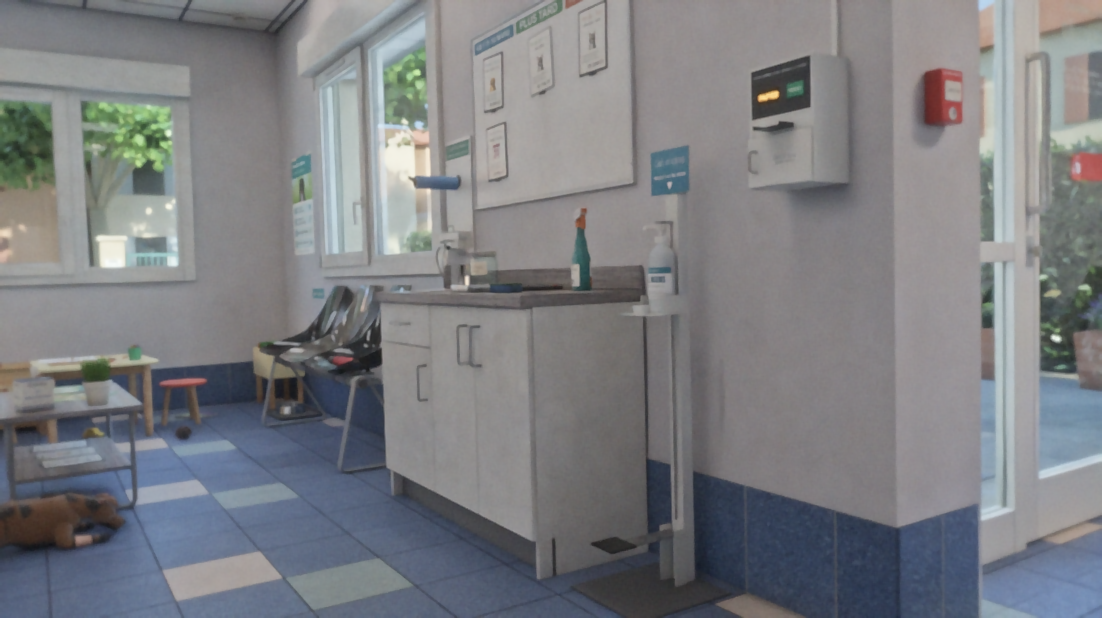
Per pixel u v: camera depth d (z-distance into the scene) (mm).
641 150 2659
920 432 1968
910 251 1932
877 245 1937
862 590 2007
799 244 2132
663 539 2358
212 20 5974
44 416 3182
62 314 5616
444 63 3855
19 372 5163
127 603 2382
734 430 2362
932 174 1971
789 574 2202
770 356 2234
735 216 2320
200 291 6083
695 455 2507
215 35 6099
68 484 3821
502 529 2758
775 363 2220
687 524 2409
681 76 2482
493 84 3435
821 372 2091
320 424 5215
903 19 1898
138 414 5805
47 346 5573
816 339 2100
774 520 2238
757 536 2294
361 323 4543
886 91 1898
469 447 2793
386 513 3218
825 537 2095
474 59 3576
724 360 2383
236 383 6226
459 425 2852
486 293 2703
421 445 3142
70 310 5640
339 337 4824
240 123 6207
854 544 2021
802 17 2091
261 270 6313
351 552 2773
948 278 2015
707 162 2405
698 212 2447
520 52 3247
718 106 2357
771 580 2257
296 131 5976
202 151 6069
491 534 2827
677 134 2509
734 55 2295
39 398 3252
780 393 2210
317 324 5258
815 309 2098
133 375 5360
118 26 5758
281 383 6405
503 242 3456
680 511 2409
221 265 6157
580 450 2546
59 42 5571
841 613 2064
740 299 2318
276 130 6350
